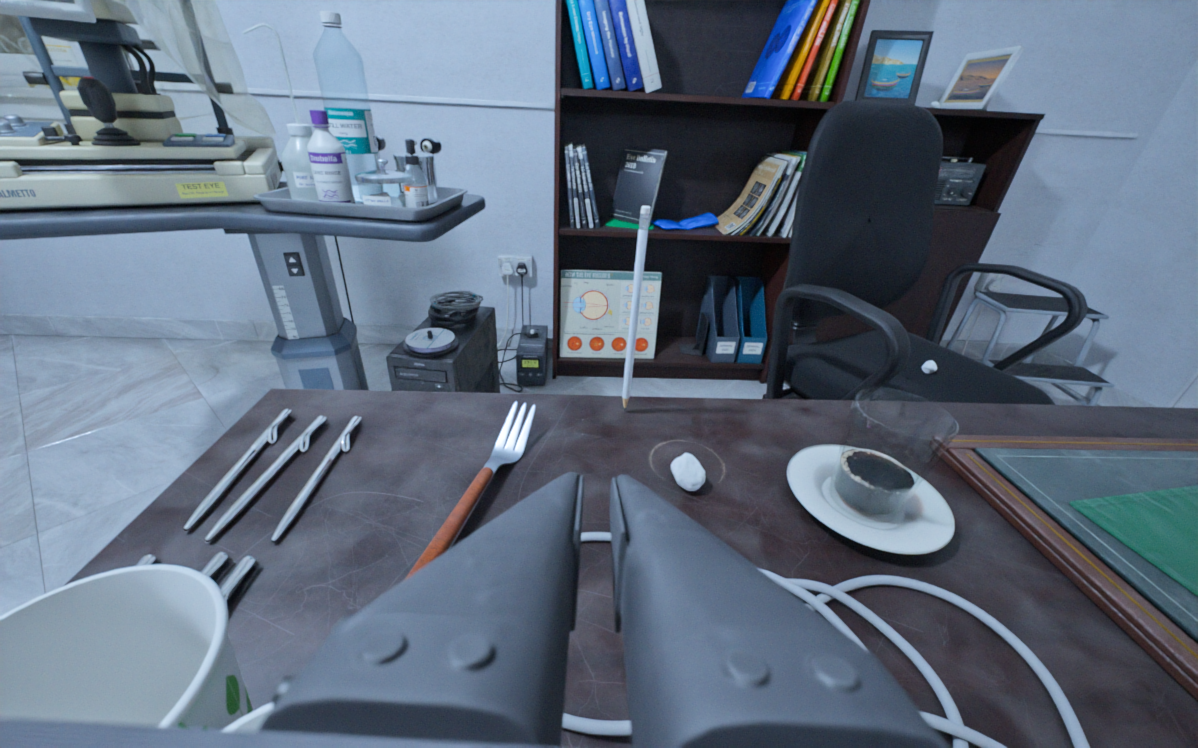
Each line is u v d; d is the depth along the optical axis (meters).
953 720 0.227
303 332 1.122
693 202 1.882
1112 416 0.485
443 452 0.389
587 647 0.254
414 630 0.051
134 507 1.276
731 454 0.403
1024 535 0.335
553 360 1.927
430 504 0.338
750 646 0.051
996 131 1.669
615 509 0.104
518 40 1.622
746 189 1.796
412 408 0.442
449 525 0.303
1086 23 1.646
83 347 2.030
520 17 1.590
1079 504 0.344
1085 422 0.473
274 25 1.581
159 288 2.028
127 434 1.540
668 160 1.801
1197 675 0.243
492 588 0.060
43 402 1.672
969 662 0.256
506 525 0.083
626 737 0.218
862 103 0.990
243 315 2.102
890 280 1.187
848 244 1.083
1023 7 1.617
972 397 1.006
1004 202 1.950
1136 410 0.498
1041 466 0.383
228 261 1.978
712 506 0.349
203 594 0.161
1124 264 1.917
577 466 0.381
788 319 1.011
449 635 0.050
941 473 0.394
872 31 1.521
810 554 0.315
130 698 0.176
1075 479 0.370
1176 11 1.636
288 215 0.866
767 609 0.058
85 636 0.161
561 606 0.065
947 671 0.251
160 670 0.179
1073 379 1.677
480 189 1.863
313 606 0.267
